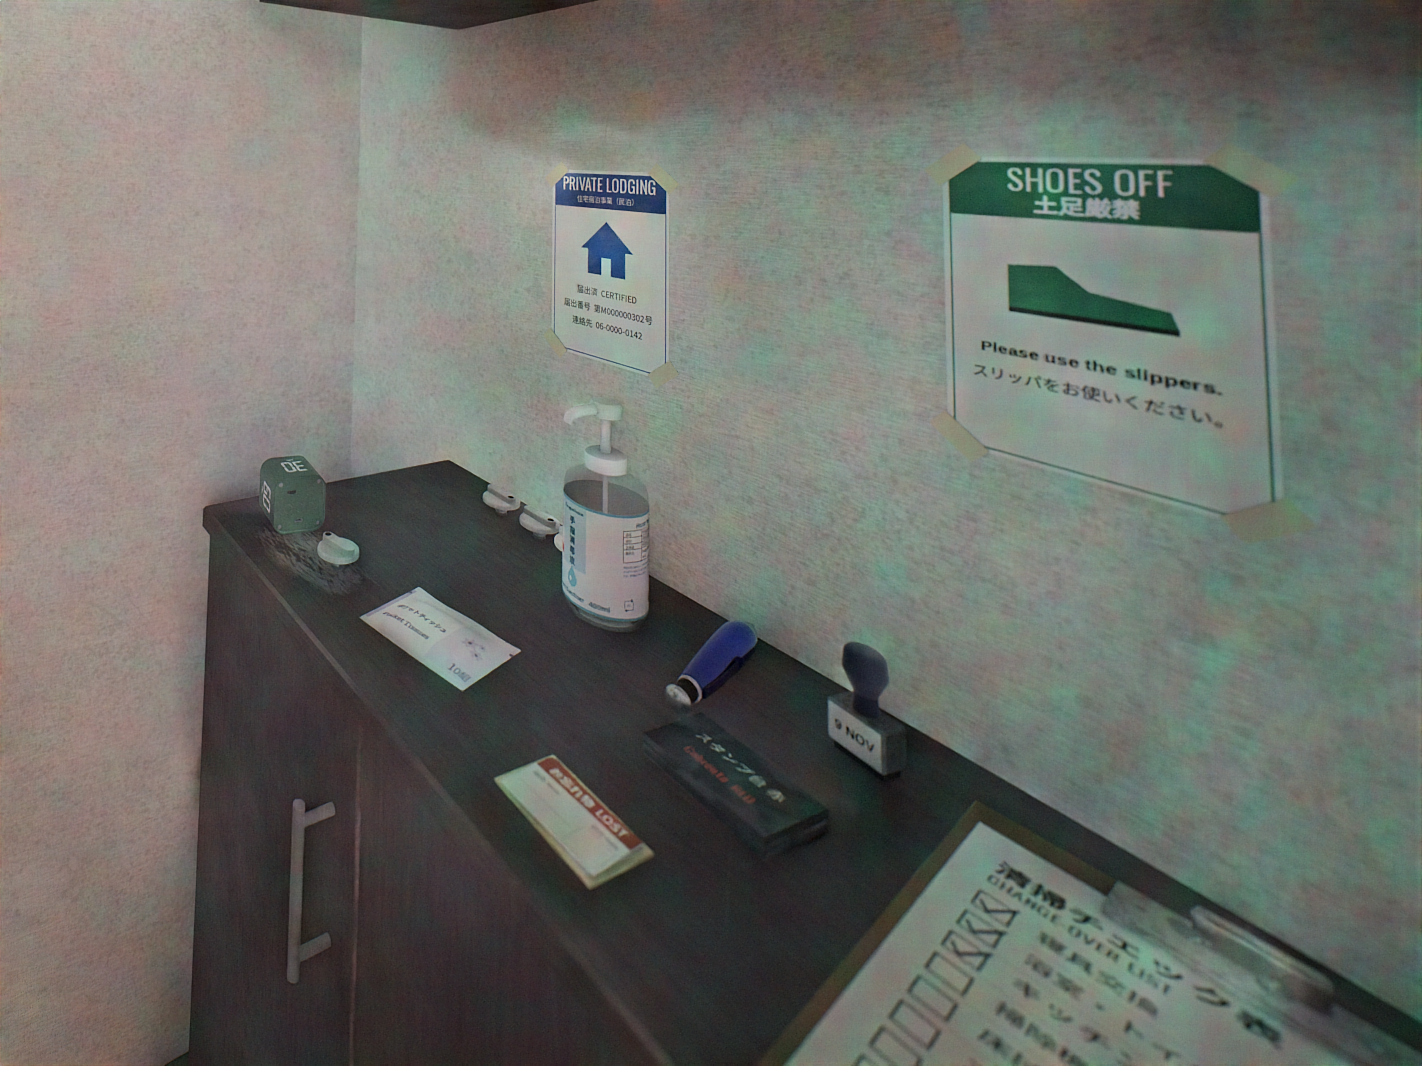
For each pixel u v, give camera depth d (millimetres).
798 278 639
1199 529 436
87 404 1048
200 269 1131
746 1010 358
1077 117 491
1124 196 468
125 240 1081
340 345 1236
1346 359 394
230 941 747
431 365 1067
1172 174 451
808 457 624
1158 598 448
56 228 1038
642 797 478
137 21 1102
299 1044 623
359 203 1258
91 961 1022
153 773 1070
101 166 1070
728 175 698
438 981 481
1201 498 434
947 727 533
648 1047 344
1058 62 501
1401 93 384
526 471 898
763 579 650
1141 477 455
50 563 1018
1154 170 458
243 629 763
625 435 780
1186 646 438
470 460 984
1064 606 484
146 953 1056
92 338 1055
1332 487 396
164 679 1082
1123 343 465
